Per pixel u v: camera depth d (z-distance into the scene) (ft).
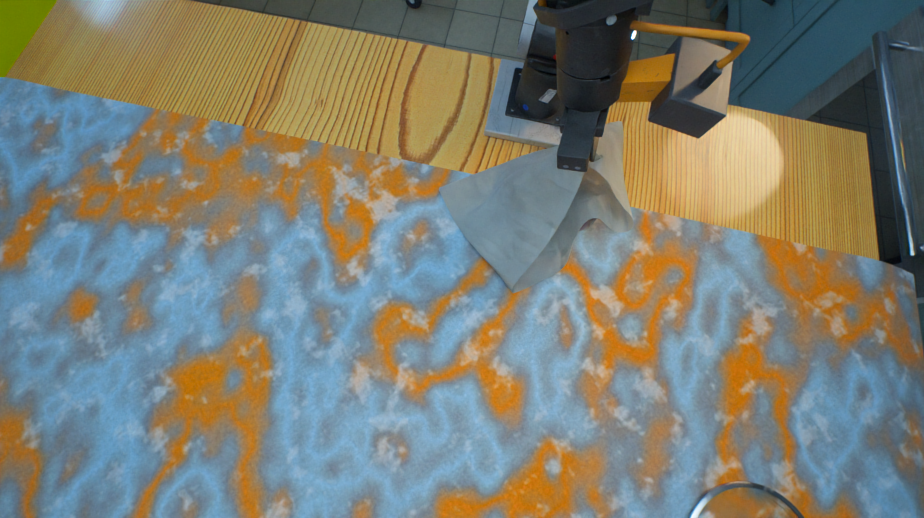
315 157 1.943
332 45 2.158
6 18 2.476
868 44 2.980
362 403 1.618
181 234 1.815
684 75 0.987
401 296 1.750
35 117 1.983
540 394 1.640
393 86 2.086
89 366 1.639
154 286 1.742
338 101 2.053
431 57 2.146
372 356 1.673
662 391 1.652
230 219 1.841
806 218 1.908
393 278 1.773
